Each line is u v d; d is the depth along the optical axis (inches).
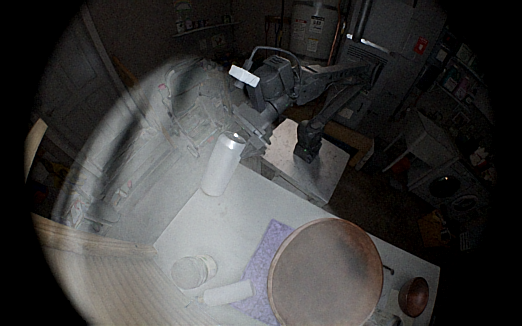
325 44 40.09
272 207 18.67
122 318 3.35
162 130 49.53
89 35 16.56
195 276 8.91
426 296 6.72
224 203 18.82
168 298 8.86
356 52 32.03
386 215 48.82
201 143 65.41
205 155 66.91
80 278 2.98
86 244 4.98
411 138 43.90
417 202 50.62
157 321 5.31
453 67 19.67
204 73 40.94
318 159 24.22
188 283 8.46
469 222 29.00
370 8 19.67
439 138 39.80
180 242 15.22
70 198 27.76
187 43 53.47
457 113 29.47
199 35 55.90
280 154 24.70
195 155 64.85
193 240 15.58
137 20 27.78
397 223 45.93
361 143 52.30
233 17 60.94
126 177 48.89
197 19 48.72
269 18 55.81
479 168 21.21
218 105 72.17
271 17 54.93
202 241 15.62
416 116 42.42
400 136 56.23
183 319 7.38
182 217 17.23
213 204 18.66
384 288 10.85
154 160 56.12
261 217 17.85
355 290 10.41
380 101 38.83
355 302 9.28
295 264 13.35
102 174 42.08
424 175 44.86
